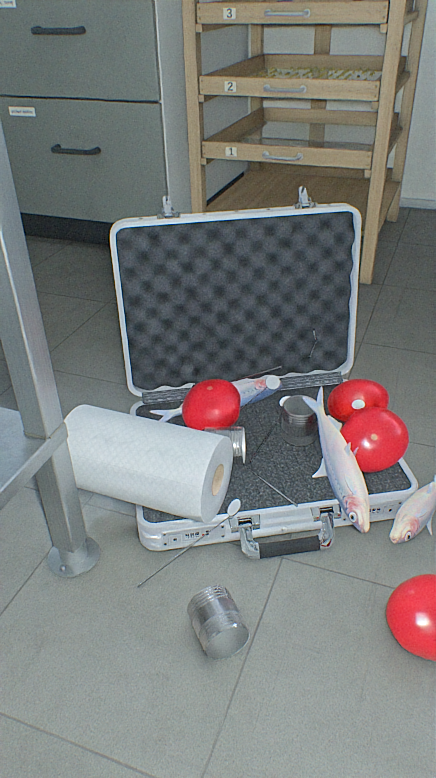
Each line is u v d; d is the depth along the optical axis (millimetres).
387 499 914
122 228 1002
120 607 826
